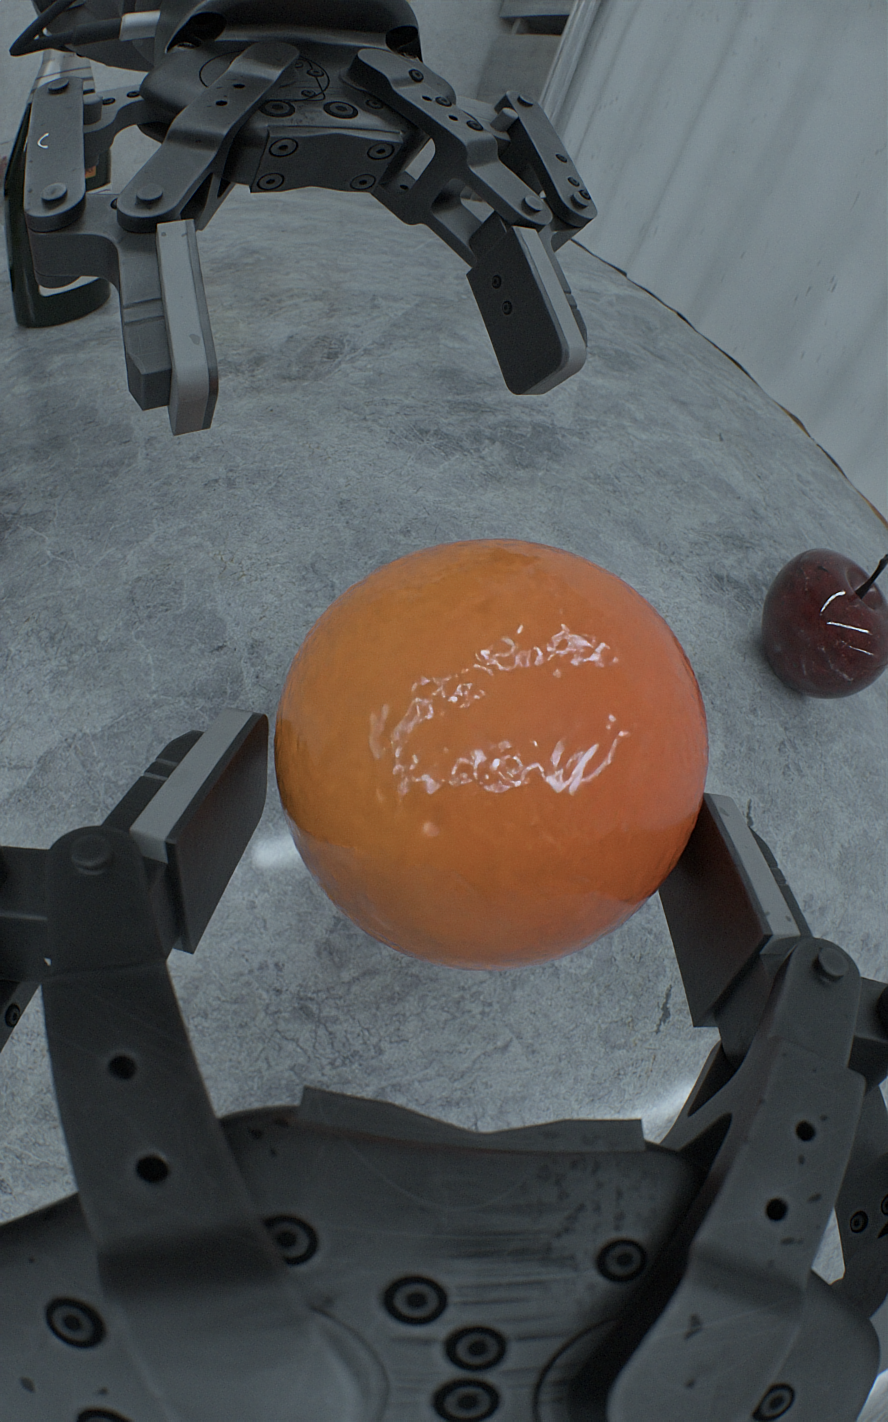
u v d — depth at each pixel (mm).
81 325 330
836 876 220
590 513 306
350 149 90
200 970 157
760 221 432
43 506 233
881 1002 56
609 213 638
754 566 323
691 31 320
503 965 85
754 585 312
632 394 410
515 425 339
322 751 80
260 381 314
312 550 250
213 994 154
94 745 184
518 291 108
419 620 78
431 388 343
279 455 279
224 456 272
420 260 498
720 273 523
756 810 229
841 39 167
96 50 97
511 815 70
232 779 86
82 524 232
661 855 78
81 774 178
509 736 70
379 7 69
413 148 95
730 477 378
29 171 57
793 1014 51
